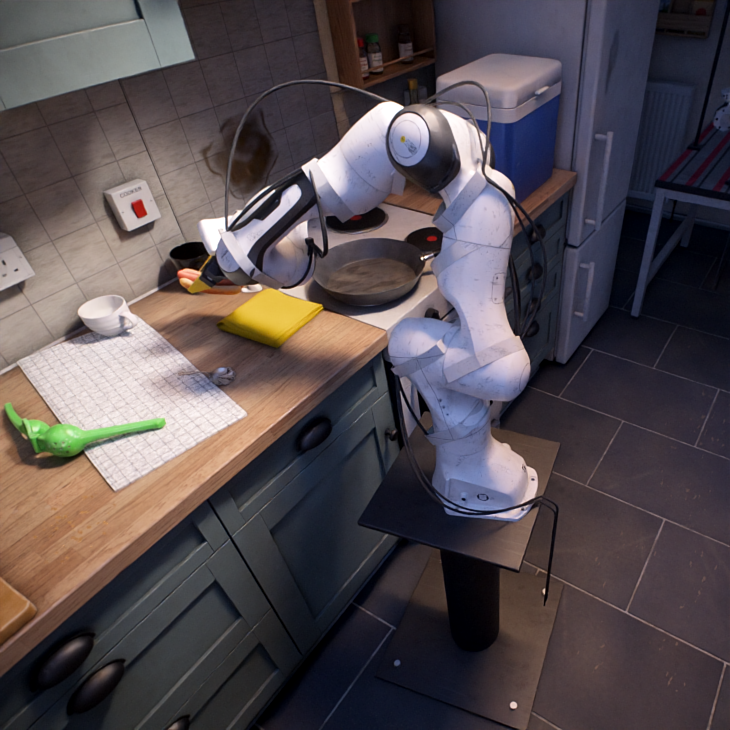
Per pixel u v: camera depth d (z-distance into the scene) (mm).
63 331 1224
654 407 2365
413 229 1617
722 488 2045
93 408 1059
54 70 801
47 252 1145
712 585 1763
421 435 1264
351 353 1184
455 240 830
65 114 1089
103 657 903
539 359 2326
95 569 812
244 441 998
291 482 1169
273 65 1446
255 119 1454
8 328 1130
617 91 1902
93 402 1071
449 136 775
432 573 1788
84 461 966
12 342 1145
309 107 1589
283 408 1060
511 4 1713
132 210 1236
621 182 2302
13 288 1114
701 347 2667
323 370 1143
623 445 2206
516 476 1086
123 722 998
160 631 992
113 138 1179
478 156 853
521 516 1091
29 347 1176
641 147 3418
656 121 3287
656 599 1730
